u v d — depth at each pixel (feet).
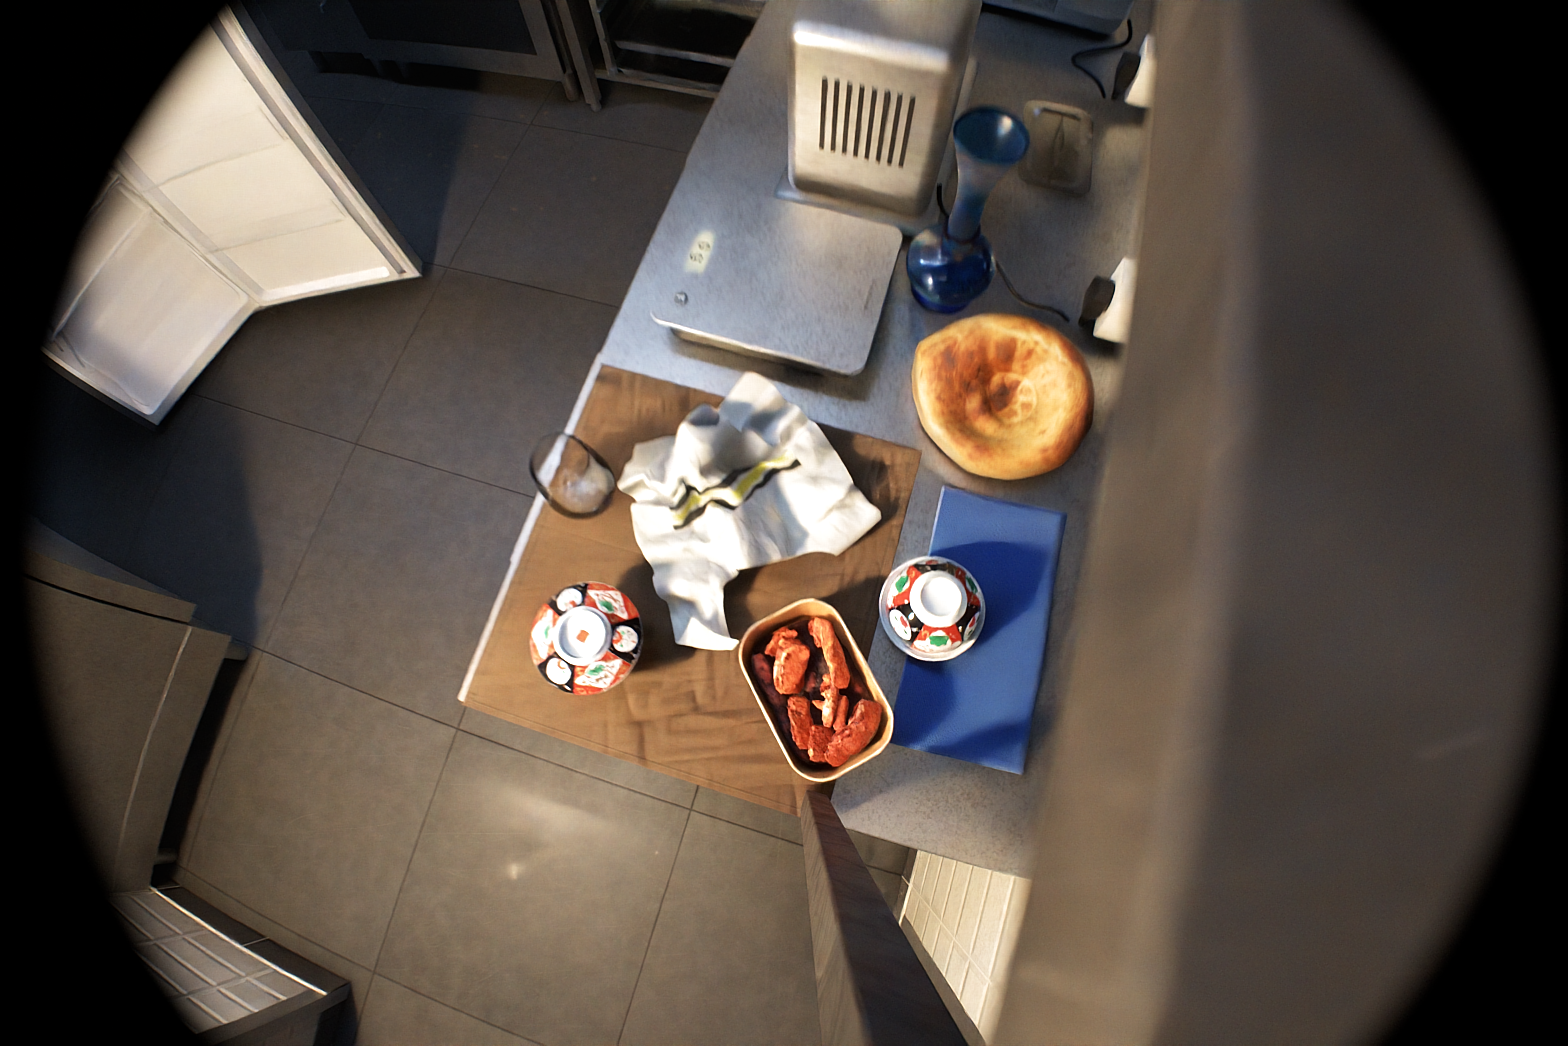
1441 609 0.172
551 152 6.793
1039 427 2.556
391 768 5.090
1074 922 0.188
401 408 5.959
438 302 6.274
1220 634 0.171
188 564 5.541
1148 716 0.185
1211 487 0.186
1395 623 0.171
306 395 6.004
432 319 6.221
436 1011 4.593
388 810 5.000
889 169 2.587
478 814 5.006
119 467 5.812
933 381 2.597
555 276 6.345
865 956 0.562
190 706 4.666
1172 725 0.170
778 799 2.290
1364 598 0.173
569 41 6.126
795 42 2.177
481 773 5.091
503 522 5.658
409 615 5.432
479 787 5.062
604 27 6.074
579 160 6.756
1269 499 0.181
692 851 4.949
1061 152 2.964
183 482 5.763
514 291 6.301
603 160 6.753
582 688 2.192
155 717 4.344
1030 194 3.013
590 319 6.209
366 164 6.800
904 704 2.374
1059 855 0.214
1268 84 0.229
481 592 5.489
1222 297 0.206
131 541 5.599
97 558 4.513
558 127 6.895
